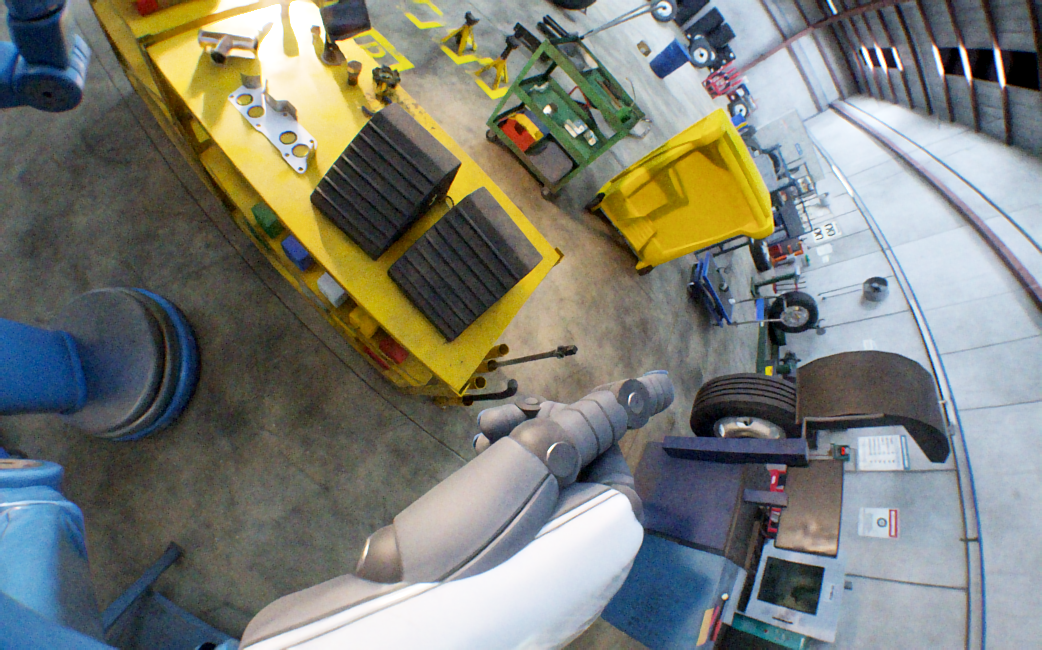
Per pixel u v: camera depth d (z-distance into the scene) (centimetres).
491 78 211.8
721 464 170.7
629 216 226.4
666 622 102.7
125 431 48.1
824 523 100.5
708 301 326.8
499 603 6.1
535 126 197.7
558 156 214.0
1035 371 137.3
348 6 40.8
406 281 55.4
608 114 143.4
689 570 116.4
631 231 234.1
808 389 148.2
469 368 63.0
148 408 55.2
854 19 600.4
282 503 91.4
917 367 104.7
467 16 171.4
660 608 110.1
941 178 398.1
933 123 472.1
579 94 288.4
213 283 88.8
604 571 7.9
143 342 54.2
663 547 135.8
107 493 44.9
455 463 143.7
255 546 79.0
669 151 185.9
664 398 14.6
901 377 104.6
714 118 150.3
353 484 112.3
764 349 468.5
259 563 77.7
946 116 428.5
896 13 369.3
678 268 327.1
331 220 49.7
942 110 431.8
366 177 47.6
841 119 930.5
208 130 34.3
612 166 288.7
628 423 12.5
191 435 74.0
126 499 49.7
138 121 62.2
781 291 687.7
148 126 65.9
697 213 194.7
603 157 282.4
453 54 191.9
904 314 372.4
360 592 5.5
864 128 749.7
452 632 5.2
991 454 157.4
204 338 84.0
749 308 489.0
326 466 107.1
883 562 205.3
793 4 831.7
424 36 177.5
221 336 88.9
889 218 500.7
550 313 200.0
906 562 182.5
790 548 105.1
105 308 45.6
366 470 117.4
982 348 221.4
